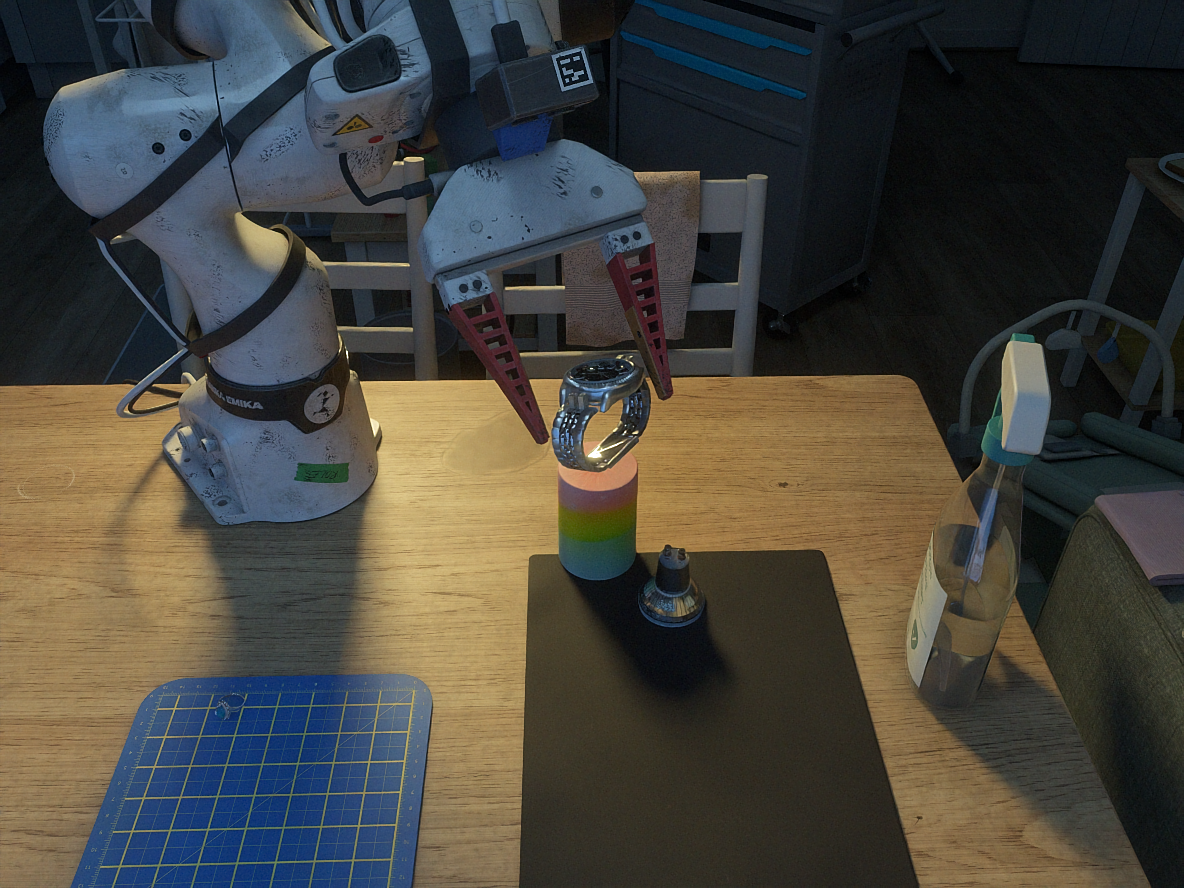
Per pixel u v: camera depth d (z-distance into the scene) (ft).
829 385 3.722
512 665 2.724
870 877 2.266
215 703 2.611
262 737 2.533
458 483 3.290
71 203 10.307
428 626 2.826
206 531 3.110
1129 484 5.581
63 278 9.157
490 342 1.728
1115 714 3.687
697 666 2.716
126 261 9.403
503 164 1.705
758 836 2.340
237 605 2.881
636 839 2.332
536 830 2.347
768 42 7.299
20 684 2.664
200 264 2.640
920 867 2.294
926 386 7.975
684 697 2.638
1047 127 12.024
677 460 3.387
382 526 3.133
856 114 7.644
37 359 8.170
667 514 3.184
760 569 2.993
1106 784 3.773
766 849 2.315
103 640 2.780
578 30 2.052
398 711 2.596
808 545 3.083
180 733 2.540
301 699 2.622
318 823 2.355
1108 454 6.144
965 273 9.347
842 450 3.434
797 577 2.969
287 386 2.902
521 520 3.158
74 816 2.375
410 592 2.924
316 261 2.890
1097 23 13.292
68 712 2.598
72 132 2.415
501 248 1.690
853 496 3.255
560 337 8.474
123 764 2.471
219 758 2.486
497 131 1.632
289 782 2.437
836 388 3.708
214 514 3.129
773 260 8.159
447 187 1.679
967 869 2.291
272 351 2.834
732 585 2.943
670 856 2.301
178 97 2.453
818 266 8.273
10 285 9.056
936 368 8.167
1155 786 3.448
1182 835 3.296
